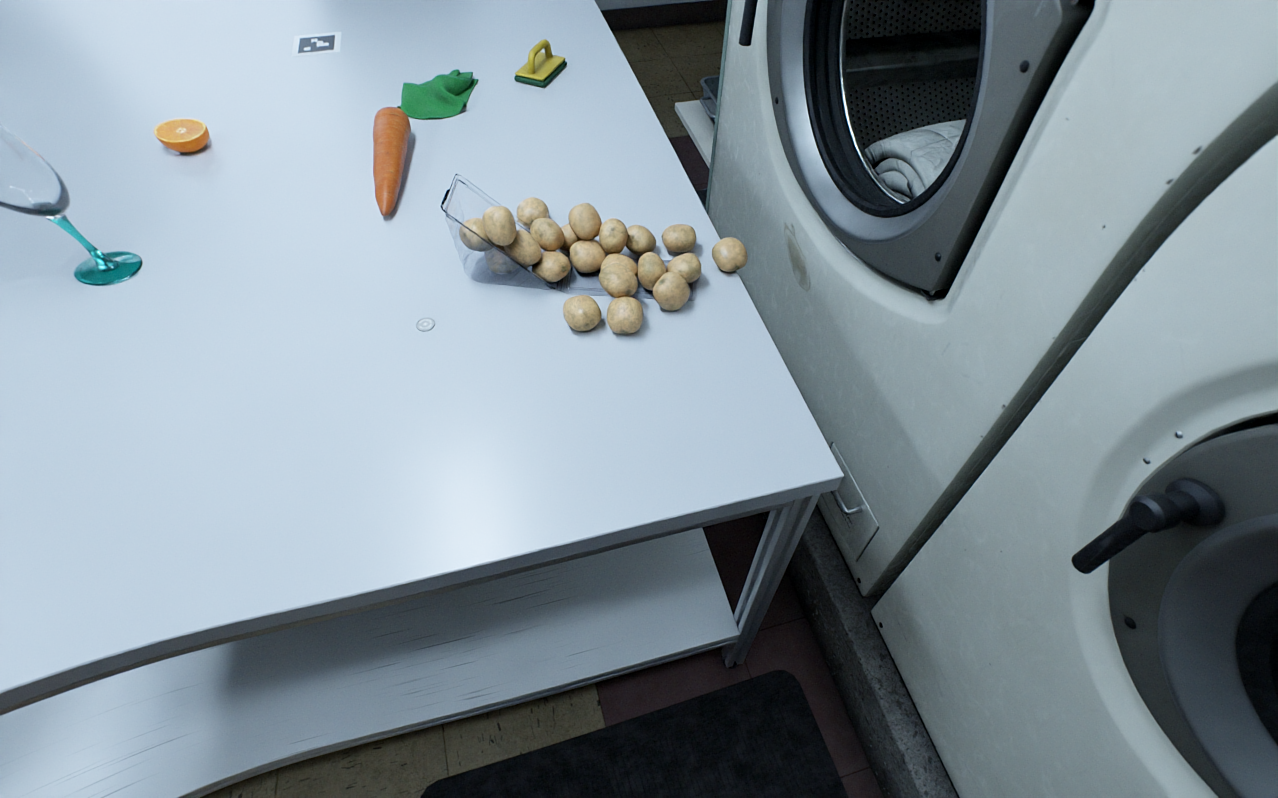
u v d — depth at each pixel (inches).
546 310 35.22
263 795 47.16
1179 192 21.34
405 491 28.42
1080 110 23.33
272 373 32.11
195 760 40.64
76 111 45.05
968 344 32.04
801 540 53.29
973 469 35.23
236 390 31.42
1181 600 23.72
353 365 32.55
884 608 46.19
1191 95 20.19
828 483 29.68
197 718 41.94
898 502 41.44
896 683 46.06
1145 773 27.39
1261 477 20.46
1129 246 22.98
